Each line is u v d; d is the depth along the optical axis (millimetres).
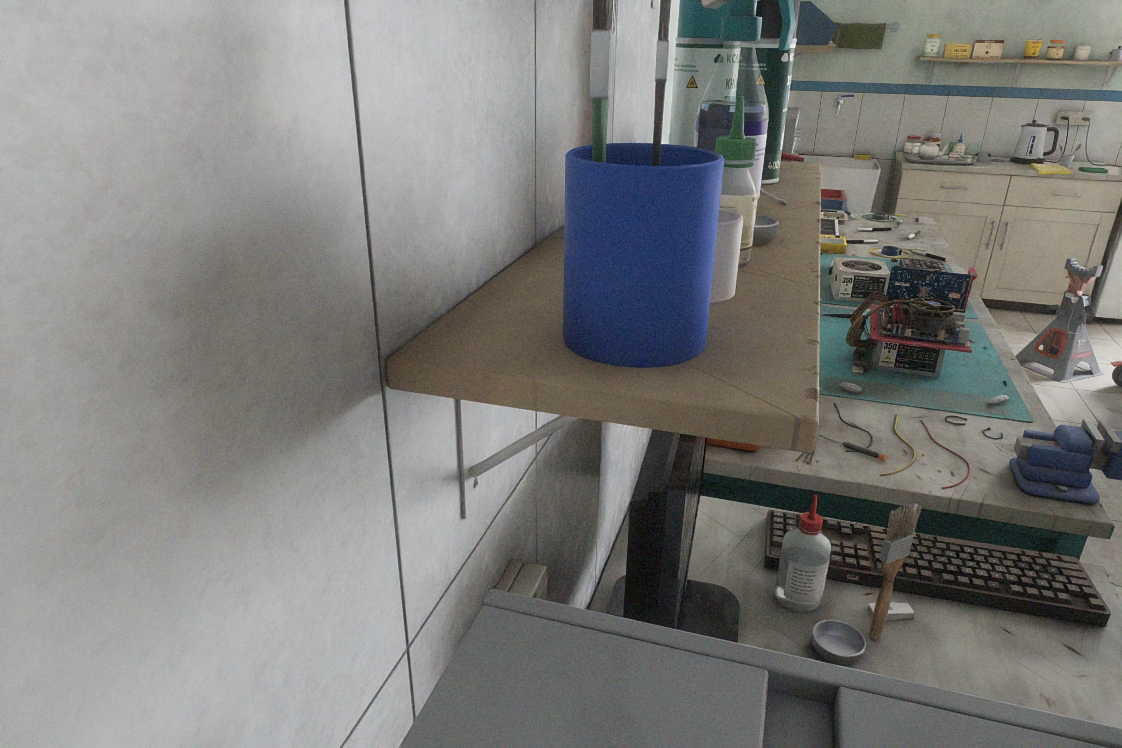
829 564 1089
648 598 715
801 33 2139
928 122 4829
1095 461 1277
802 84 4953
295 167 312
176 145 251
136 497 255
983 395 1641
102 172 226
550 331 439
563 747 291
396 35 372
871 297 1731
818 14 2109
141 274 245
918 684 321
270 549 331
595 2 342
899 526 901
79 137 217
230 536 304
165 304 256
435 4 405
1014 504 1267
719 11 727
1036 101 4617
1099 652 966
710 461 1390
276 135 298
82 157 219
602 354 396
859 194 4696
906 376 1726
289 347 324
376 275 385
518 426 638
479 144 484
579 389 373
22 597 220
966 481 1329
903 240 2855
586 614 357
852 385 1650
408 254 414
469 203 482
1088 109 4556
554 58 599
